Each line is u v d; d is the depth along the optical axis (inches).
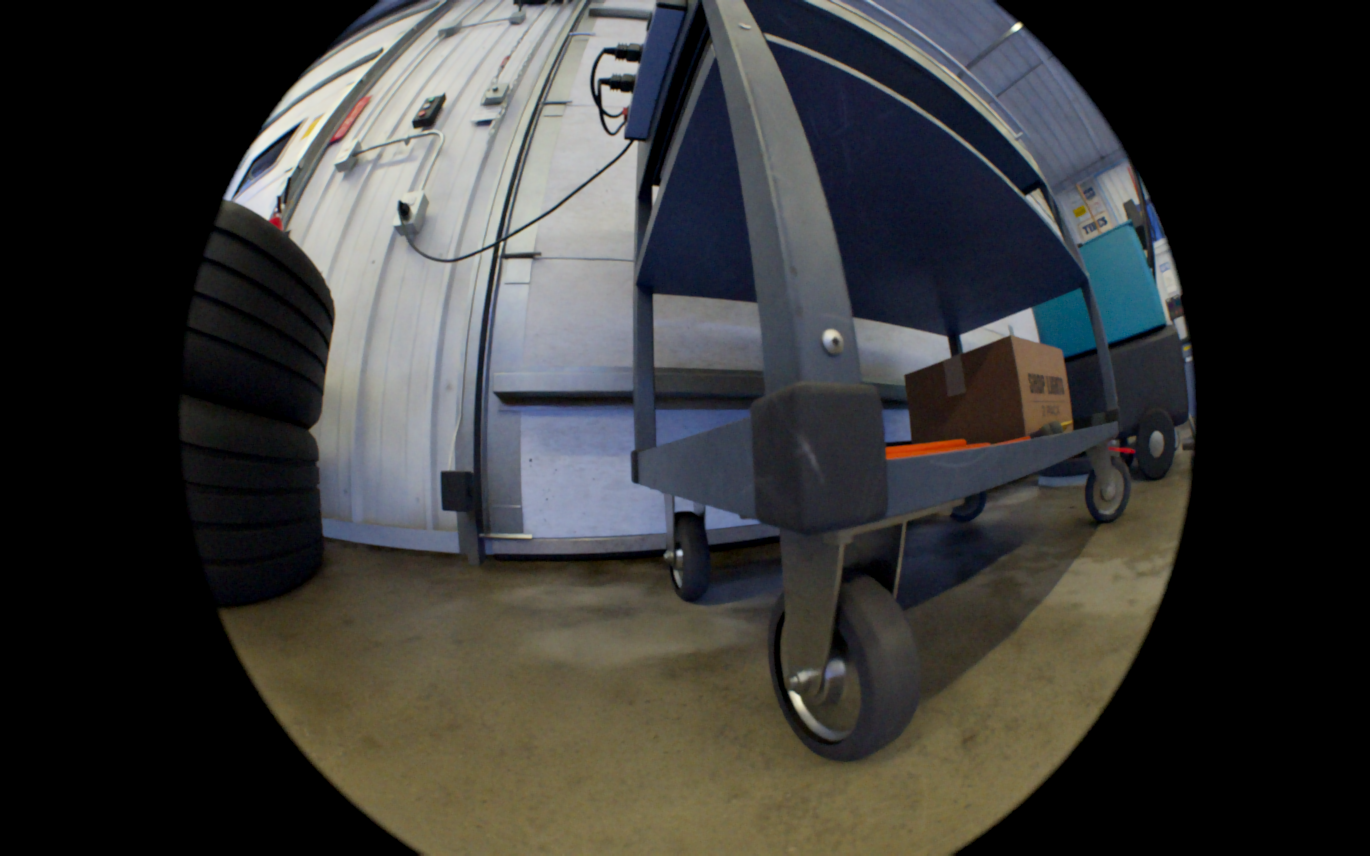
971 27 39.74
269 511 8.73
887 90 7.63
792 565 7.43
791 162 5.40
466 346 28.54
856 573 6.88
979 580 14.07
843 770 5.10
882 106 8.22
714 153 11.57
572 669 10.96
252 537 6.88
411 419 27.40
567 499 27.61
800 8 9.51
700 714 8.45
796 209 5.21
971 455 5.60
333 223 25.72
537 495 27.03
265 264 7.58
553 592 19.59
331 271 25.42
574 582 21.83
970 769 3.25
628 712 8.54
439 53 31.52
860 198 13.60
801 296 4.93
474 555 23.86
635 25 38.69
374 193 27.73
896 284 21.70
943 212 13.35
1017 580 12.18
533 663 11.03
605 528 28.05
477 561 23.85
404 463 26.60
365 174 26.76
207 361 4.29
